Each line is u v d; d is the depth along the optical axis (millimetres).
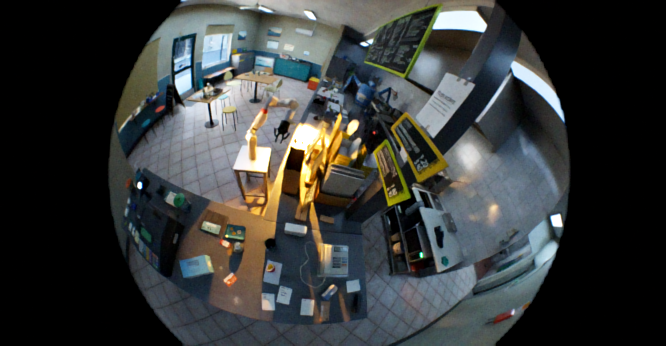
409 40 851
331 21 3371
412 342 812
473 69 293
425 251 1406
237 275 574
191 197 691
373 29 2696
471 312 832
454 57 1123
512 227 719
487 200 1221
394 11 1211
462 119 440
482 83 298
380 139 3168
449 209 1814
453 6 332
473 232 1296
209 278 461
